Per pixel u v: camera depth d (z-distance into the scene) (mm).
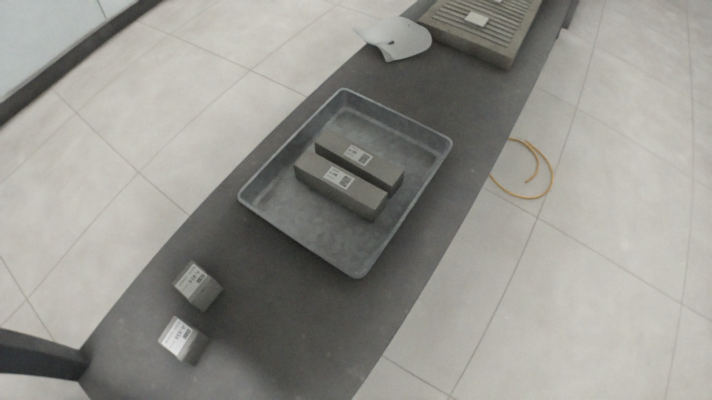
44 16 923
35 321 663
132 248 777
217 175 884
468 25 860
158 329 515
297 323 531
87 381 458
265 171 634
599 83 1105
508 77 822
